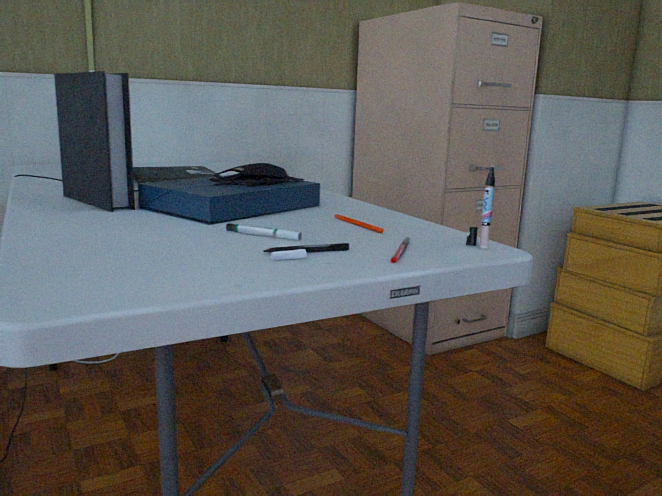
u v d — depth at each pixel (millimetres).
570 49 2205
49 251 804
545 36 2138
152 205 1128
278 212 1155
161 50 2055
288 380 1975
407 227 1057
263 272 739
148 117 2078
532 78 2163
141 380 1935
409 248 896
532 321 2450
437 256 852
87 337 569
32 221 996
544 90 2181
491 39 2010
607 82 2368
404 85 2187
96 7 1914
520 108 2168
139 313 590
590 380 2049
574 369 2135
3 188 1888
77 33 1903
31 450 1522
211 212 1014
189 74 2126
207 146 2218
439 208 2079
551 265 2440
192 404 1793
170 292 648
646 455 1597
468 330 2303
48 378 1922
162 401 694
